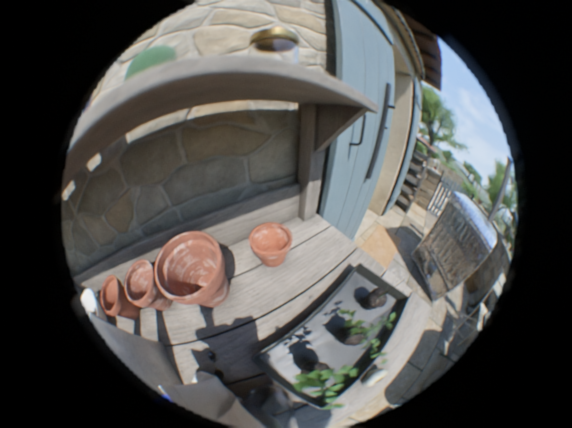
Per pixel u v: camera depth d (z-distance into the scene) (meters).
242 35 0.096
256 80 0.087
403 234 1.497
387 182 1.555
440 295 0.541
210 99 0.129
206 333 0.152
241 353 0.134
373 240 1.439
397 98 0.905
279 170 0.367
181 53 0.064
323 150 0.324
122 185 0.124
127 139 0.097
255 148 0.293
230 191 0.312
